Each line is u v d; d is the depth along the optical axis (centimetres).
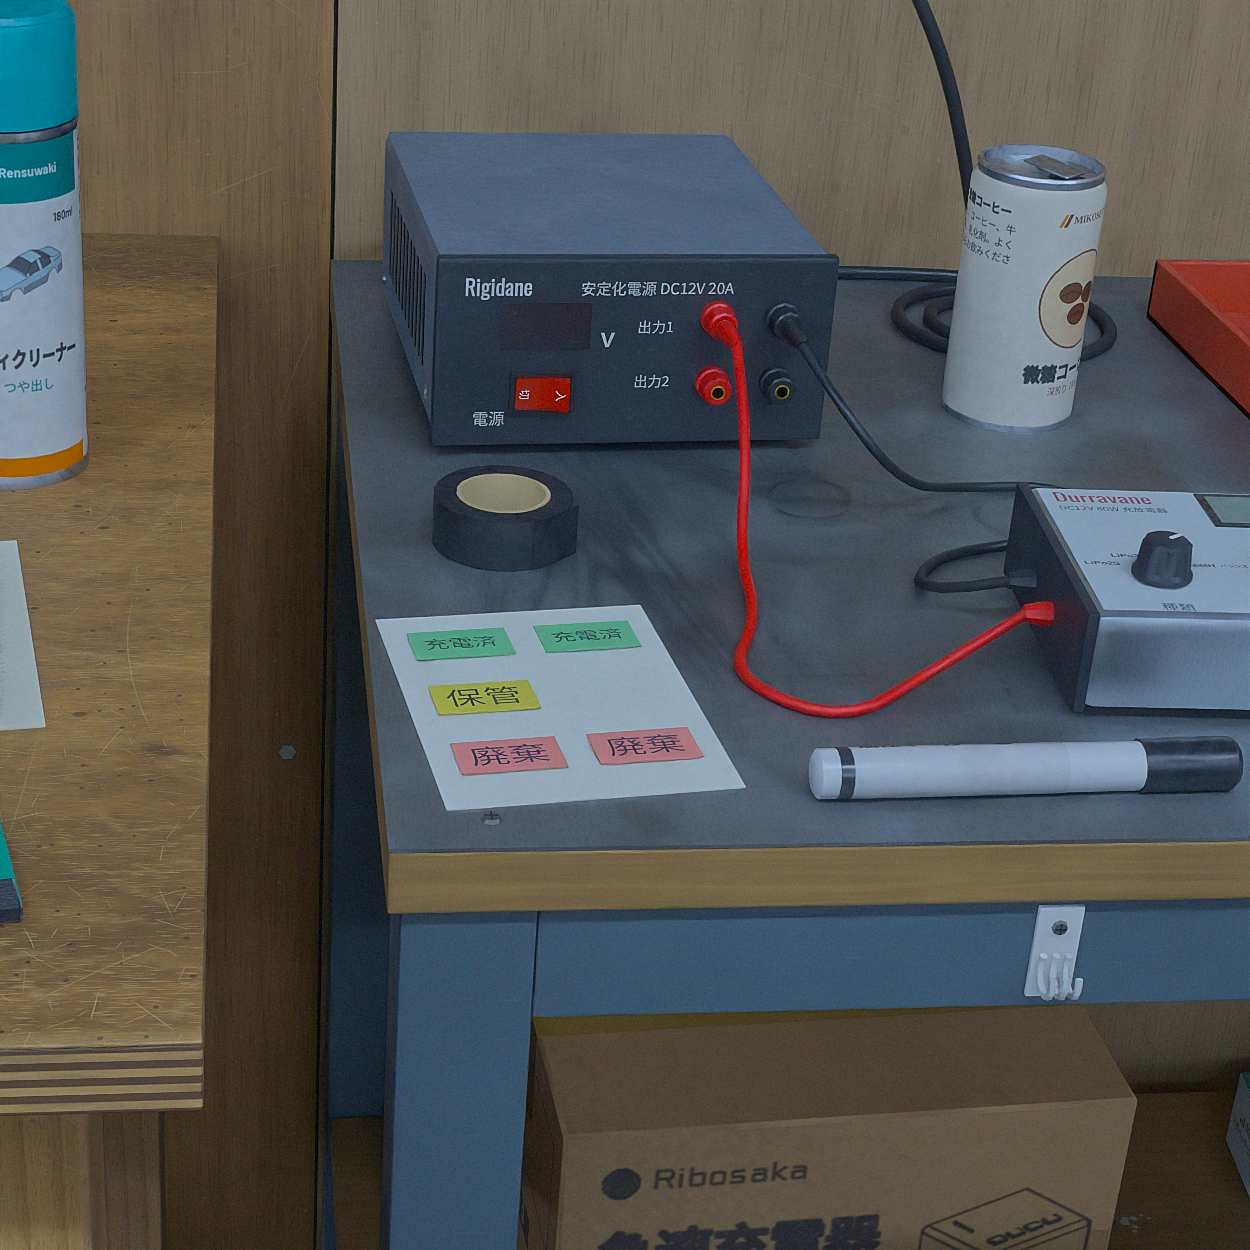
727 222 97.1
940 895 73.2
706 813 72.8
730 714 78.2
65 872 66.0
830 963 74.3
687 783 74.2
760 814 73.0
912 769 73.6
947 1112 109.9
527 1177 116.6
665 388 94.9
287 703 124.1
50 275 84.2
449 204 96.6
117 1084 60.2
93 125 109.6
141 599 80.2
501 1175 76.3
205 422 93.3
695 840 71.5
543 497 88.0
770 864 71.9
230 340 115.0
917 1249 113.2
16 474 86.7
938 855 72.6
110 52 108.2
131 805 69.1
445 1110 74.9
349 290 110.0
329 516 120.0
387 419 97.4
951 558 89.2
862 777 73.3
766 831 72.2
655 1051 112.2
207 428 92.8
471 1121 75.2
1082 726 79.1
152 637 78.0
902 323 109.8
